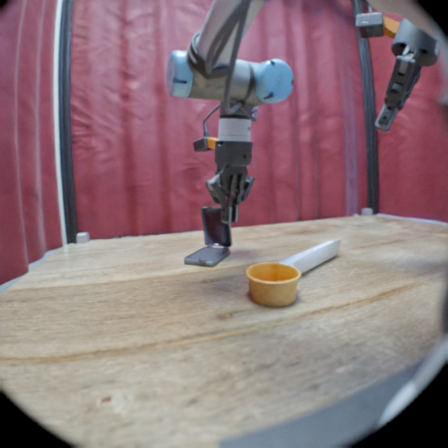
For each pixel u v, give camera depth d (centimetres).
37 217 54.6
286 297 30.5
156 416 15.3
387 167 92.6
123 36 74.4
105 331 26.1
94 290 37.4
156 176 80.4
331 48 91.8
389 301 28.9
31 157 53.1
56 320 28.2
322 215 96.6
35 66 53.8
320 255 42.9
